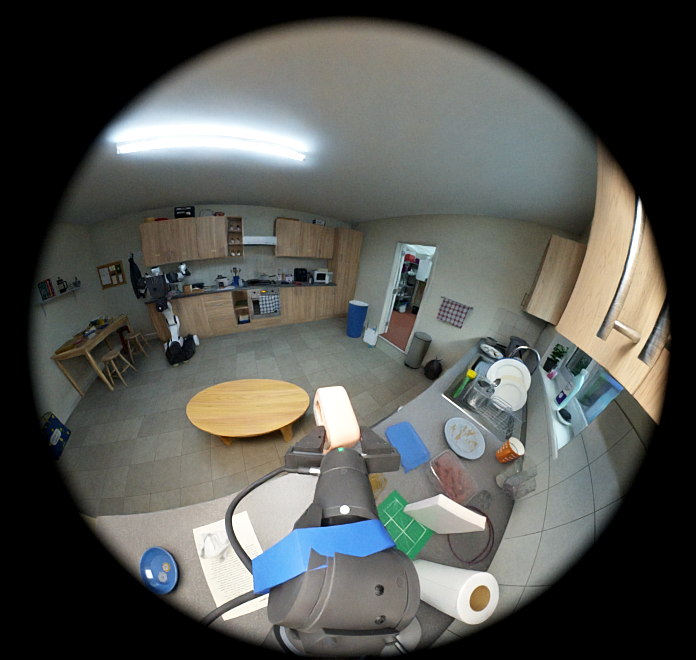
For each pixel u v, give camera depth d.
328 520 0.069
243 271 2.590
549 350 0.729
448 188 1.022
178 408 1.098
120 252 0.982
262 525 0.217
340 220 3.147
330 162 0.971
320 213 2.698
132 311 1.482
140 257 1.278
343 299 3.672
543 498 0.147
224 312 2.288
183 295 1.718
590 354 0.078
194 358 1.805
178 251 1.554
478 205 1.096
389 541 0.055
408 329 3.922
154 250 1.288
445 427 0.526
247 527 0.200
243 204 1.945
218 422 0.812
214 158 0.653
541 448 0.304
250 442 1.083
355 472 0.118
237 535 0.175
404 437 0.503
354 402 1.699
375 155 0.815
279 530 0.217
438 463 0.416
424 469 0.400
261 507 0.256
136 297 1.466
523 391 0.510
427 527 0.239
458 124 0.331
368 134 0.591
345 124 0.515
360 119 0.465
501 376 0.695
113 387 0.844
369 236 2.956
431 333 2.298
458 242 1.625
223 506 0.224
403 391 1.935
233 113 0.298
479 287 1.563
